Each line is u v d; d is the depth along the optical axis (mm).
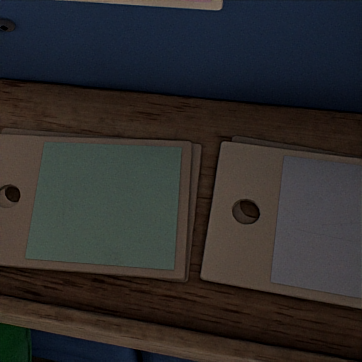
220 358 272
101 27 298
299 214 291
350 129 311
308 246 284
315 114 318
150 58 313
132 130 331
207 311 284
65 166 322
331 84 300
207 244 292
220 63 304
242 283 281
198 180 310
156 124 330
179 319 284
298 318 276
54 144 328
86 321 279
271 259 284
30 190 319
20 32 316
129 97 340
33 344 769
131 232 300
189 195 305
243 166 306
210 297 286
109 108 339
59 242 304
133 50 310
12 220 313
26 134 337
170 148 317
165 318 285
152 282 294
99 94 344
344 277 275
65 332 299
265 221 292
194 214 302
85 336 297
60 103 346
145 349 294
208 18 276
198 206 306
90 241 302
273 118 321
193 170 312
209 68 310
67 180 318
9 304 288
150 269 291
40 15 300
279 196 297
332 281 275
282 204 294
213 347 265
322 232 285
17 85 356
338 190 293
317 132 313
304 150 307
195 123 327
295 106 324
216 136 321
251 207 302
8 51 335
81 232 304
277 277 280
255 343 263
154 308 288
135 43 304
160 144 319
